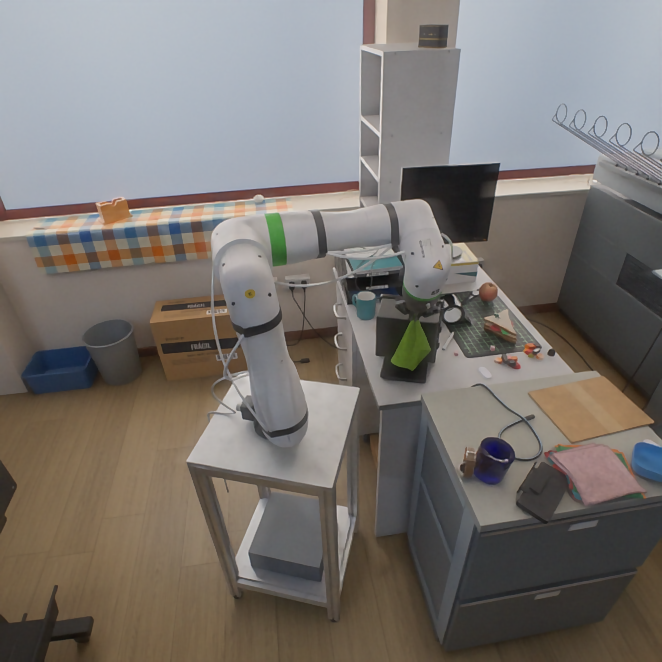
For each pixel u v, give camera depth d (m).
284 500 1.858
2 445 2.461
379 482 1.753
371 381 1.601
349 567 1.879
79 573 1.882
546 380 1.503
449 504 1.340
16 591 1.825
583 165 3.043
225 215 2.626
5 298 2.676
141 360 3.037
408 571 1.858
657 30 2.643
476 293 2.031
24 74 2.319
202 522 2.063
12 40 2.233
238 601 1.780
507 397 1.445
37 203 2.682
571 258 3.055
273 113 2.602
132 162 2.635
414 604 1.753
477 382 1.580
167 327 2.648
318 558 1.656
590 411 1.378
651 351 2.464
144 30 2.293
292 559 1.656
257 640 1.665
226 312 2.680
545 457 1.250
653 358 2.455
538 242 3.032
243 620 1.722
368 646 1.640
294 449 1.342
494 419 1.371
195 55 2.387
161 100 2.481
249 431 1.404
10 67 2.293
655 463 1.214
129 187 2.710
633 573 1.413
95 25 2.251
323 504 1.283
